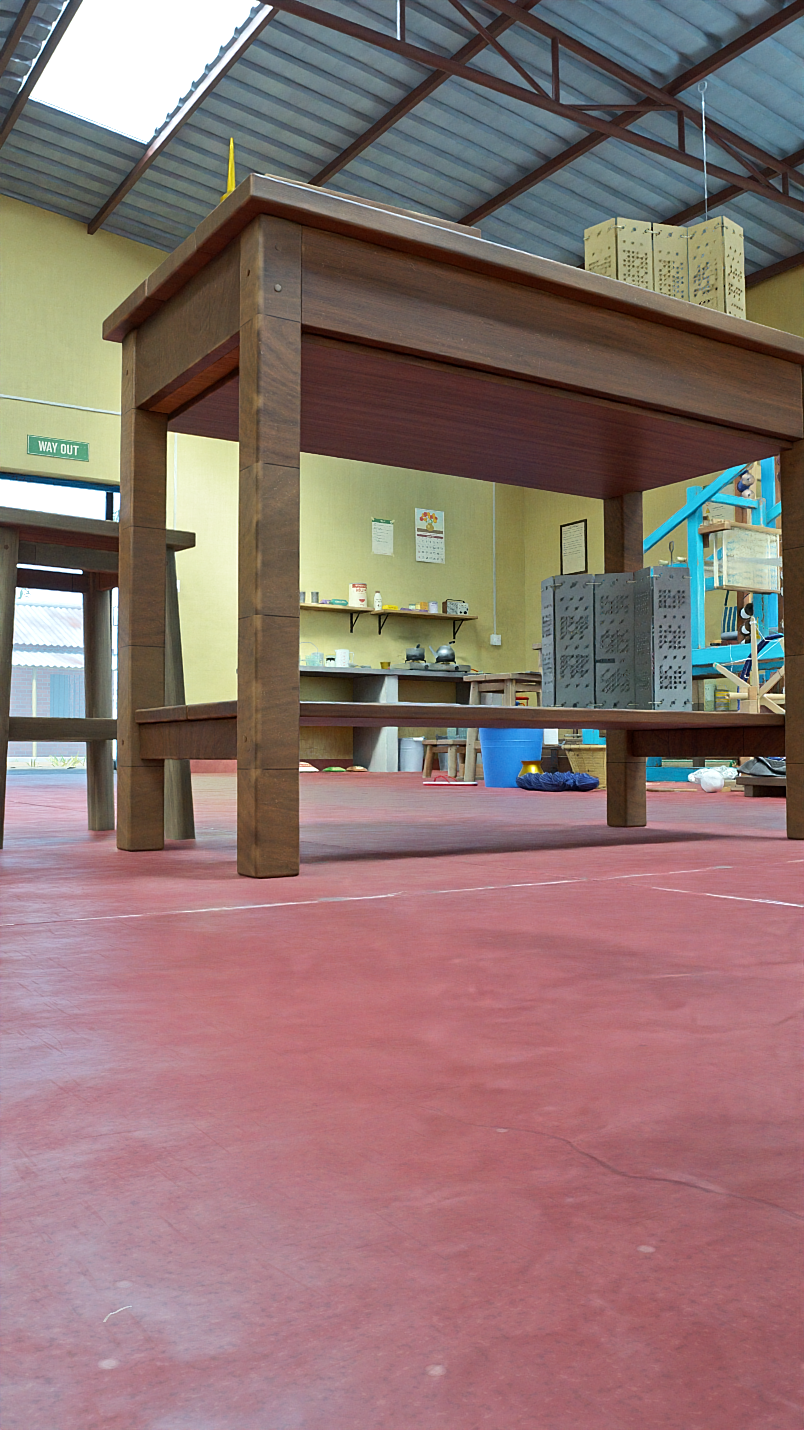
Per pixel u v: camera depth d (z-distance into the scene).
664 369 1.628
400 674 9.019
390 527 9.671
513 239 8.006
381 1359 0.253
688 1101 0.444
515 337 1.482
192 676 8.667
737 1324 0.267
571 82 6.242
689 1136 0.403
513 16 5.584
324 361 1.404
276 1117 0.427
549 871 1.330
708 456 1.855
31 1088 0.462
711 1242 0.313
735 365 1.710
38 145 7.347
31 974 0.705
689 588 1.819
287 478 1.291
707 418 1.684
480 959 0.760
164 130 7.036
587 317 1.552
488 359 1.457
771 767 3.526
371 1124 0.419
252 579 1.276
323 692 9.269
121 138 7.213
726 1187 0.354
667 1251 0.308
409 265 1.396
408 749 9.203
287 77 6.483
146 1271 0.297
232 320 1.350
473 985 0.674
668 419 1.658
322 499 9.329
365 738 9.223
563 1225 0.327
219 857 1.520
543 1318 0.271
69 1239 0.316
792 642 1.803
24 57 6.480
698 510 4.964
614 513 2.153
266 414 1.279
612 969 0.721
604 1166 0.374
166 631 1.851
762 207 7.270
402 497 9.749
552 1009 0.609
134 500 1.625
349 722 1.580
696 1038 0.543
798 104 6.212
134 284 8.523
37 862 1.444
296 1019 0.587
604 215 7.572
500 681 5.347
